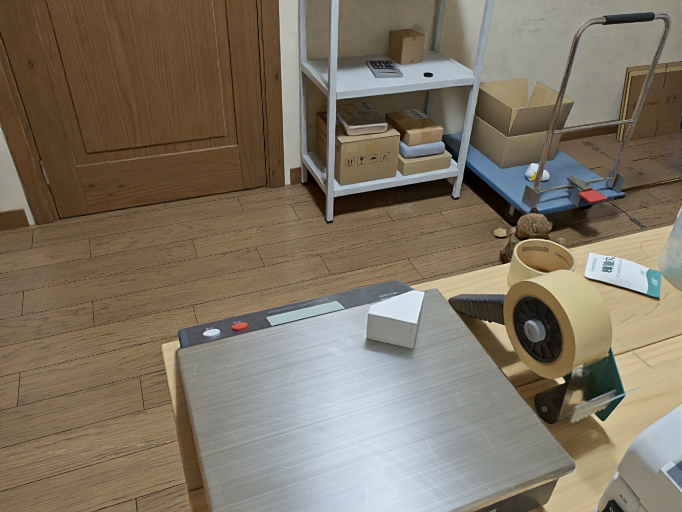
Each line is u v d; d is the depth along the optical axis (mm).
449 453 482
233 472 461
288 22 2136
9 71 1887
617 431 597
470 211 2419
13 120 1966
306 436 491
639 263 840
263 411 510
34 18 1829
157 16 1963
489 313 668
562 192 2288
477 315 692
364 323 607
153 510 1312
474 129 2560
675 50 2957
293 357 564
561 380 651
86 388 1587
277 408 513
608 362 571
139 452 1431
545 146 2047
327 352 571
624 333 718
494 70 2608
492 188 2586
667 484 418
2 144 2010
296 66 2246
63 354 1684
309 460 472
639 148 2989
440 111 2627
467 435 498
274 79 2229
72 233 2180
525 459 480
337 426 500
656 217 2437
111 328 1779
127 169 2233
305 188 2522
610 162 2801
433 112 2616
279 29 2125
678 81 3031
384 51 2350
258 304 1894
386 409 517
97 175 2202
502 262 2135
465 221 2354
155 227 2234
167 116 2176
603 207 2487
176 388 621
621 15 1831
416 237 2246
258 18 2085
